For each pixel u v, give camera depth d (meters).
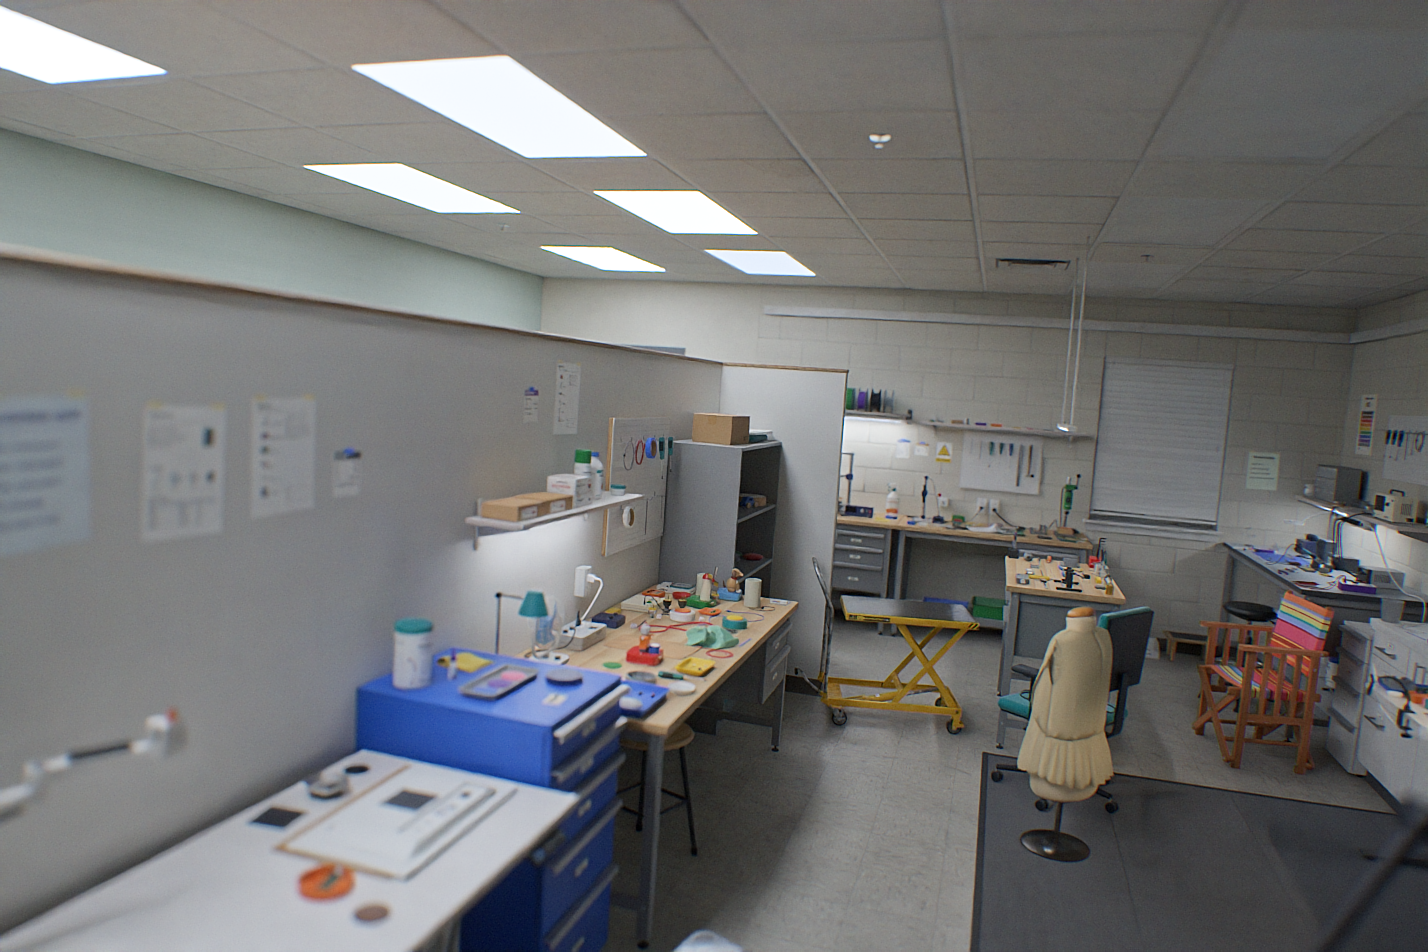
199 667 2.066
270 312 2.180
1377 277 5.281
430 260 6.950
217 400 2.053
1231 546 6.856
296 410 2.294
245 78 3.016
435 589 2.958
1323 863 3.817
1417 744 4.102
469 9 2.344
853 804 4.188
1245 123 2.813
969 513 7.664
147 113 3.509
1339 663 5.096
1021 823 4.085
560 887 2.584
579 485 3.500
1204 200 3.856
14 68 3.015
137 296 1.830
